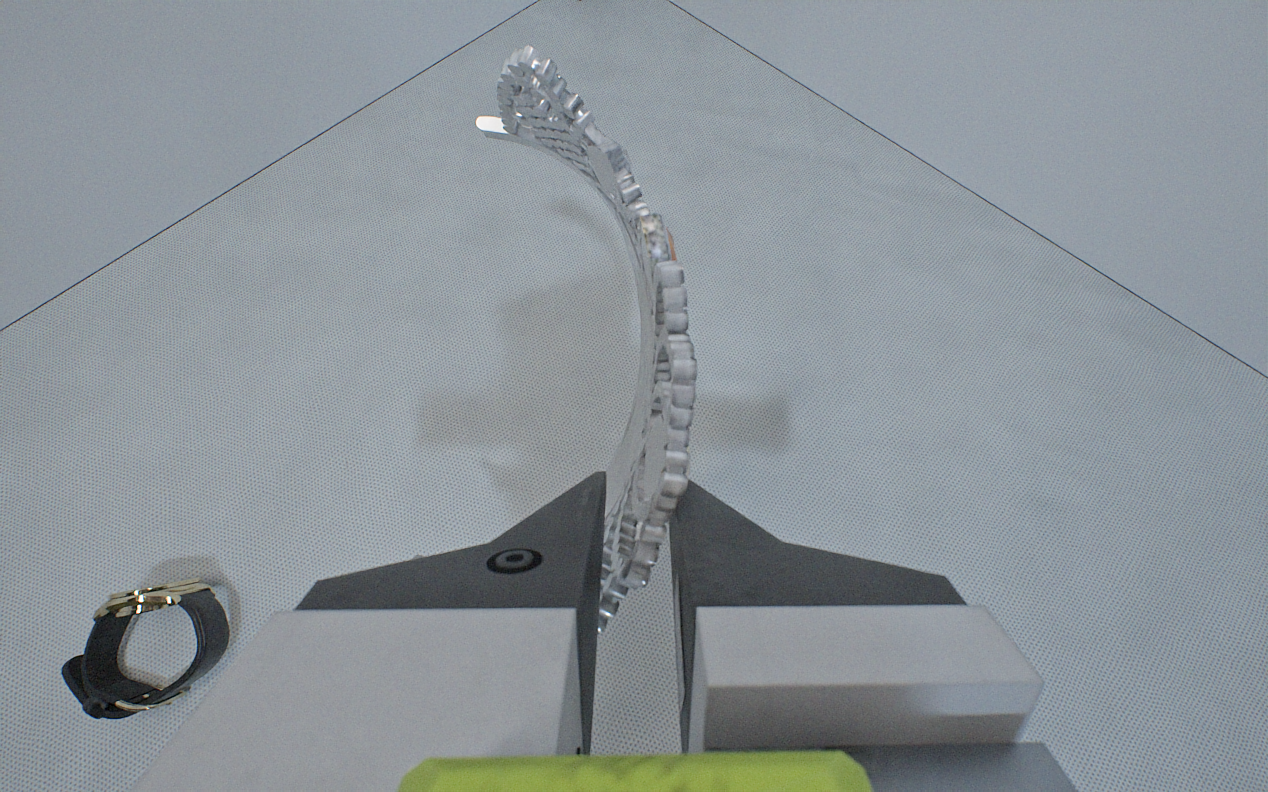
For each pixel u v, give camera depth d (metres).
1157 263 0.357
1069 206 0.371
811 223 0.399
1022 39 0.325
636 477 0.129
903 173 0.420
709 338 0.361
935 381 0.352
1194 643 0.295
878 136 0.434
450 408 0.338
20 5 0.269
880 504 0.321
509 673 0.058
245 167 0.397
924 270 0.385
